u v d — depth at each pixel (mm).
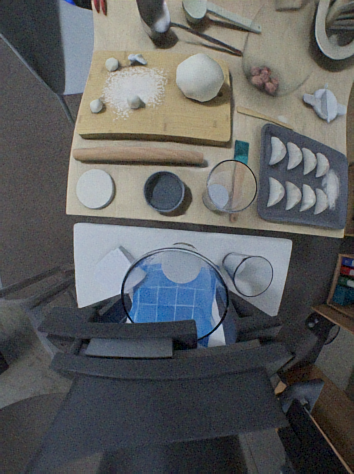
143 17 219
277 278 351
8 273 980
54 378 310
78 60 485
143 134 258
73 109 879
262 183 280
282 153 266
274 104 280
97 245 311
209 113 257
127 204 287
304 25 260
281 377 1059
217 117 259
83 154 246
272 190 286
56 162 921
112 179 279
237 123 282
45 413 1188
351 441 827
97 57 223
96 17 230
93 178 268
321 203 292
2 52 788
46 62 470
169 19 220
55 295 404
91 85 232
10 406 1143
